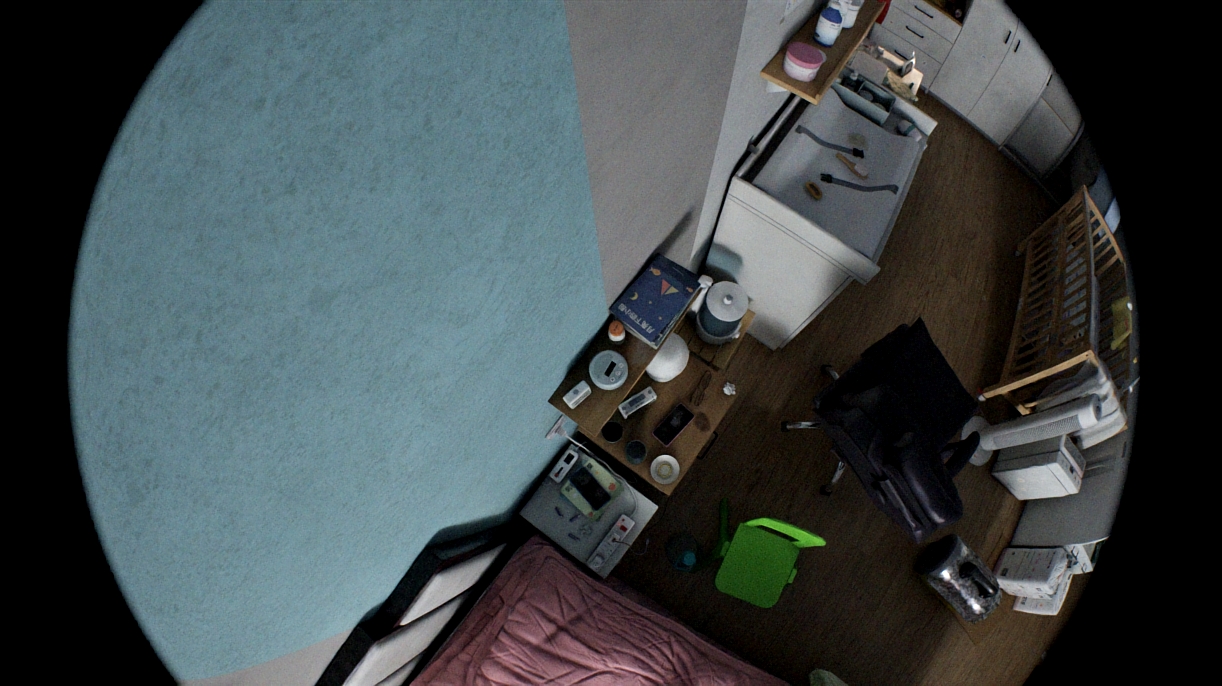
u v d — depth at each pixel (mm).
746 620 1798
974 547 1768
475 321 579
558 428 1364
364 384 444
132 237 148
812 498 1930
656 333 1066
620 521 1557
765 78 957
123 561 187
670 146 783
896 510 982
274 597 473
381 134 283
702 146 941
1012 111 2042
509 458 1130
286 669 601
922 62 2379
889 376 1488
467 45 291
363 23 208
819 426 1889
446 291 482
